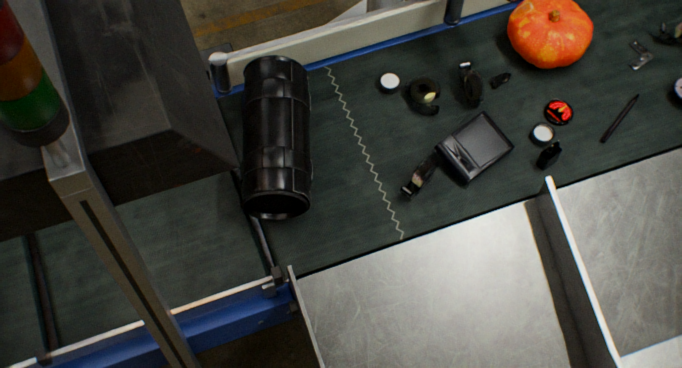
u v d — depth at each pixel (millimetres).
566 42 1783
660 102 1820
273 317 1645
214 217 1680
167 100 995
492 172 1735
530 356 1701
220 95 1827
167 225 1671
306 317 1527
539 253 1712
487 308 1689
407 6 1823
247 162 1600
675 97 1826
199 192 1707
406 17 1837
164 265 1630
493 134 1732
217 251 1645
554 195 1625
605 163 1747
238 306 1596
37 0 1000
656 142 1772
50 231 1663
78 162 895
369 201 1700
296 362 2349
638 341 1741
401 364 1654
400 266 1661
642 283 1748
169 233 1663
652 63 1869
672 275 1759
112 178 1007
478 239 1690
